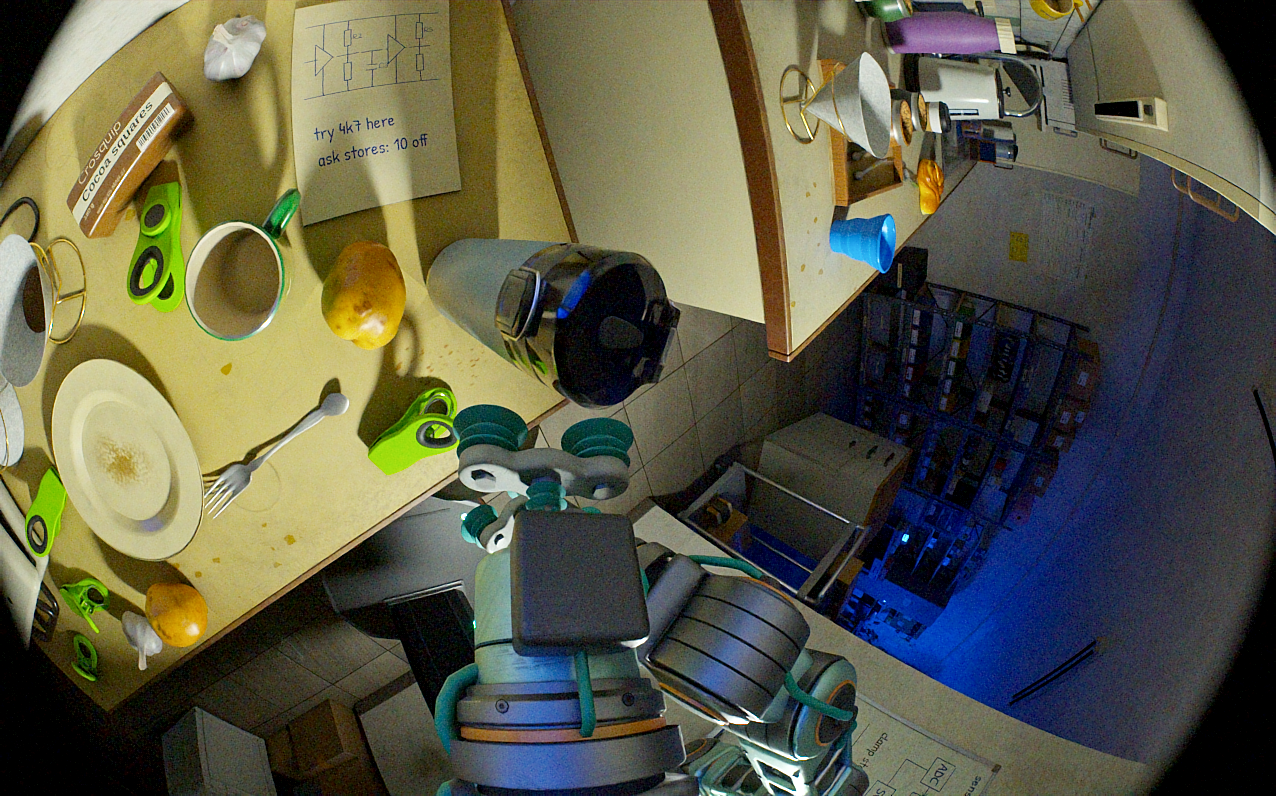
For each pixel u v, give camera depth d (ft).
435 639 2.668
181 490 0.680
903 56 1.924
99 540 0.417
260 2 0.468
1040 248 5.916
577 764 0.210
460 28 0.913
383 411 1.158
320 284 0.933
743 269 1.662
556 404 1.594
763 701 0.481
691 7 1.093
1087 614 3.981
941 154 2.930
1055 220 5.302
